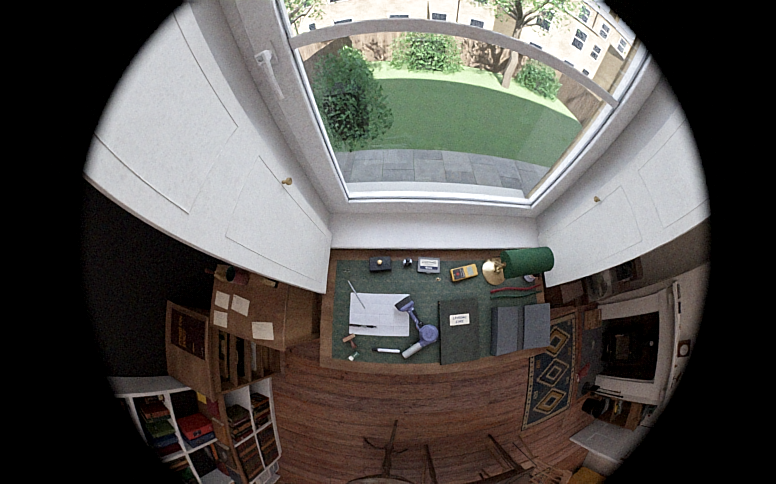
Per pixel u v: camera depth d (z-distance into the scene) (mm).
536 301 857
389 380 1361
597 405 705
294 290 758
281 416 1163
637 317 826
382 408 1256
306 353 1449
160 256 612
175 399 374
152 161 95
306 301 866
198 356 571
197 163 187
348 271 964
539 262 592
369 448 1070
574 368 1174
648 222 209
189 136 153
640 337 646
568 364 1213
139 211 87
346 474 898
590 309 1408
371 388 1334
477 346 779
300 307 799
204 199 219
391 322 868
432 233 951
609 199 386
